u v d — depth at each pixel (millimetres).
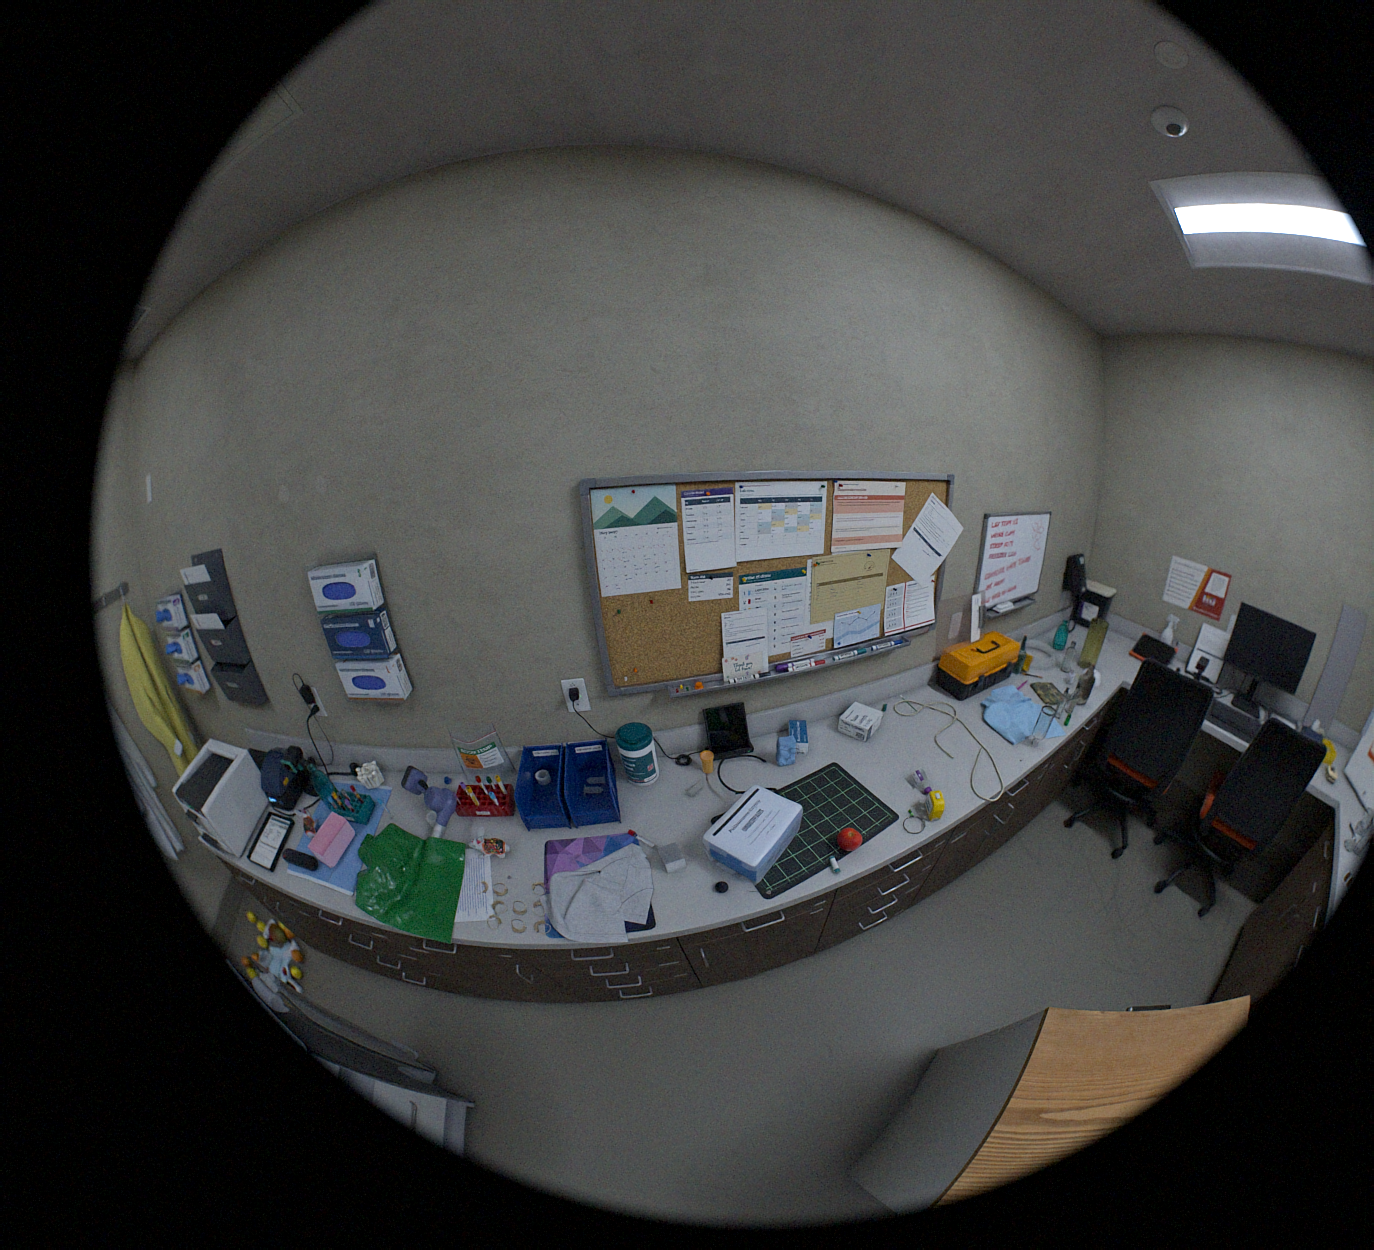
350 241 404
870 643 1323
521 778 838
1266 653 697
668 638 1059
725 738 1167
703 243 826
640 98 472
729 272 874
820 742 1228
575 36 214
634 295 810
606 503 910
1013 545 1547
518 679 934
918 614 1383
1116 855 1007
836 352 1041
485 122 377
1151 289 880
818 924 823
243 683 416
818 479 1107
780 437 1047
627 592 984
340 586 614
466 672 868
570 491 883
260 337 320
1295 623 588
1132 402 1534
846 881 721
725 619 1105
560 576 922
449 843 606
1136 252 706
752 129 641
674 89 459
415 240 517
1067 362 1487
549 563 903
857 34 272
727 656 1126
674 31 266
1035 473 1528
